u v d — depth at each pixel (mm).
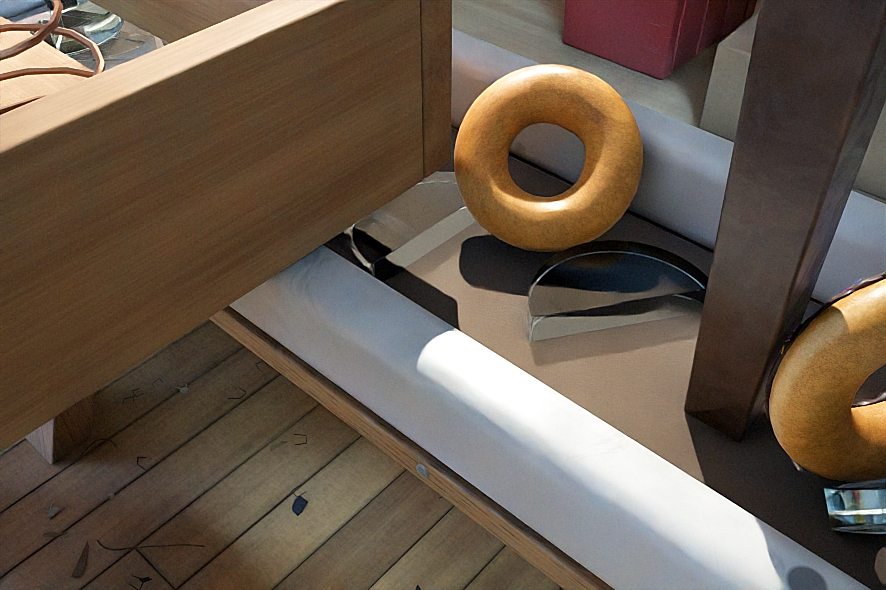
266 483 796
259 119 350
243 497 785
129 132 307
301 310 406
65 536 756
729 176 305
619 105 472
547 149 548
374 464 811
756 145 288
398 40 392
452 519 768
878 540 363
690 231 504
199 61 317
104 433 838
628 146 468
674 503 314
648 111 509
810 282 338
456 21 1124
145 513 773
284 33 340
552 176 564
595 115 471
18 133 282
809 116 268
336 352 404
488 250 501
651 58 1002
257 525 764
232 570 732
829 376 332
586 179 473
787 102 270
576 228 470
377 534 757
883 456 365
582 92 473
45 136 283
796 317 351
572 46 1074
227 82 330
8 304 302
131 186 318
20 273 300
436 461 400
